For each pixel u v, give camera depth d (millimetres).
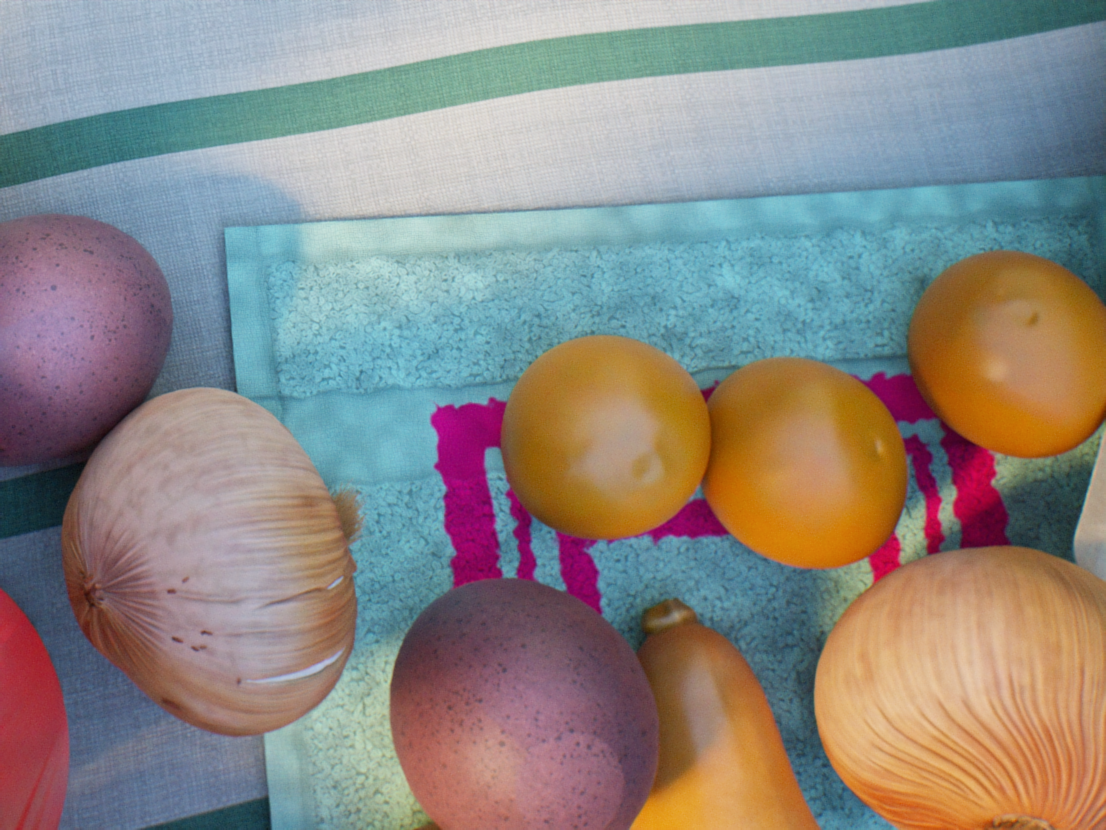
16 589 431
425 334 447
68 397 391
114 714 424
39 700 290
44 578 432
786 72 473
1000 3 480
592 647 364
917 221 459
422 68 469
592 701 354
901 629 376
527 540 434
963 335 409
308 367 444
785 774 390
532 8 474
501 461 439
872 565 435
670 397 397
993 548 392
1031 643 362
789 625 431
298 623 363
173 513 369
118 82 465
